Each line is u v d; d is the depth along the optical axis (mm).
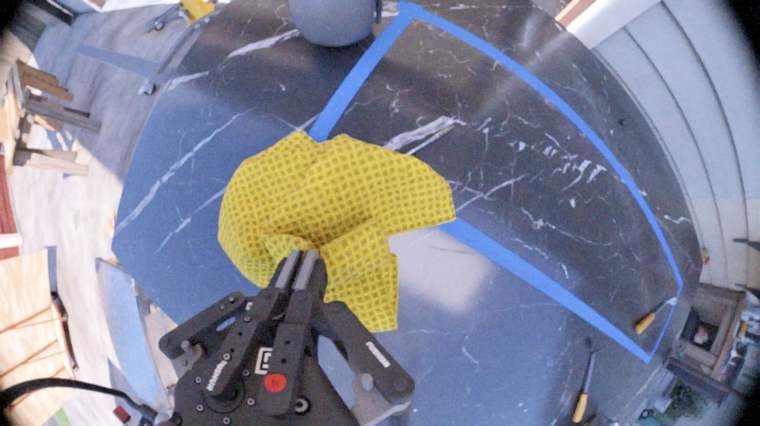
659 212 251
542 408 263
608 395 270
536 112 242
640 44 243
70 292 975
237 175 217
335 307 112
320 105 241
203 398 64
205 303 249
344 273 185
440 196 238
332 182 207
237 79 237
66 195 933
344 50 238
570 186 247
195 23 811
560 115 243
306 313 110
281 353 85
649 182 248
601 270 253
